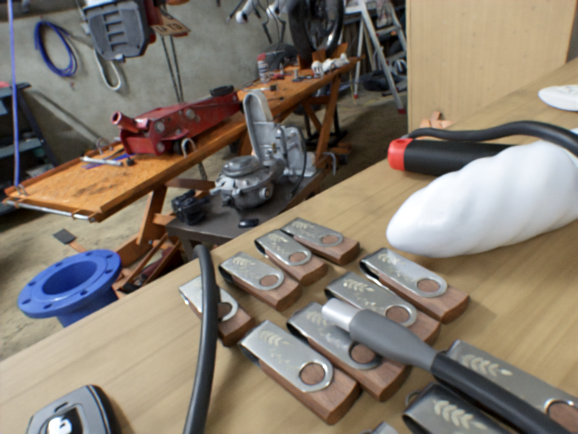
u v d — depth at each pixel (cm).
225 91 172.7
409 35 159.0
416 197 19.4
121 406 15.9
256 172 117.0
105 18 146.5
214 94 173.5
